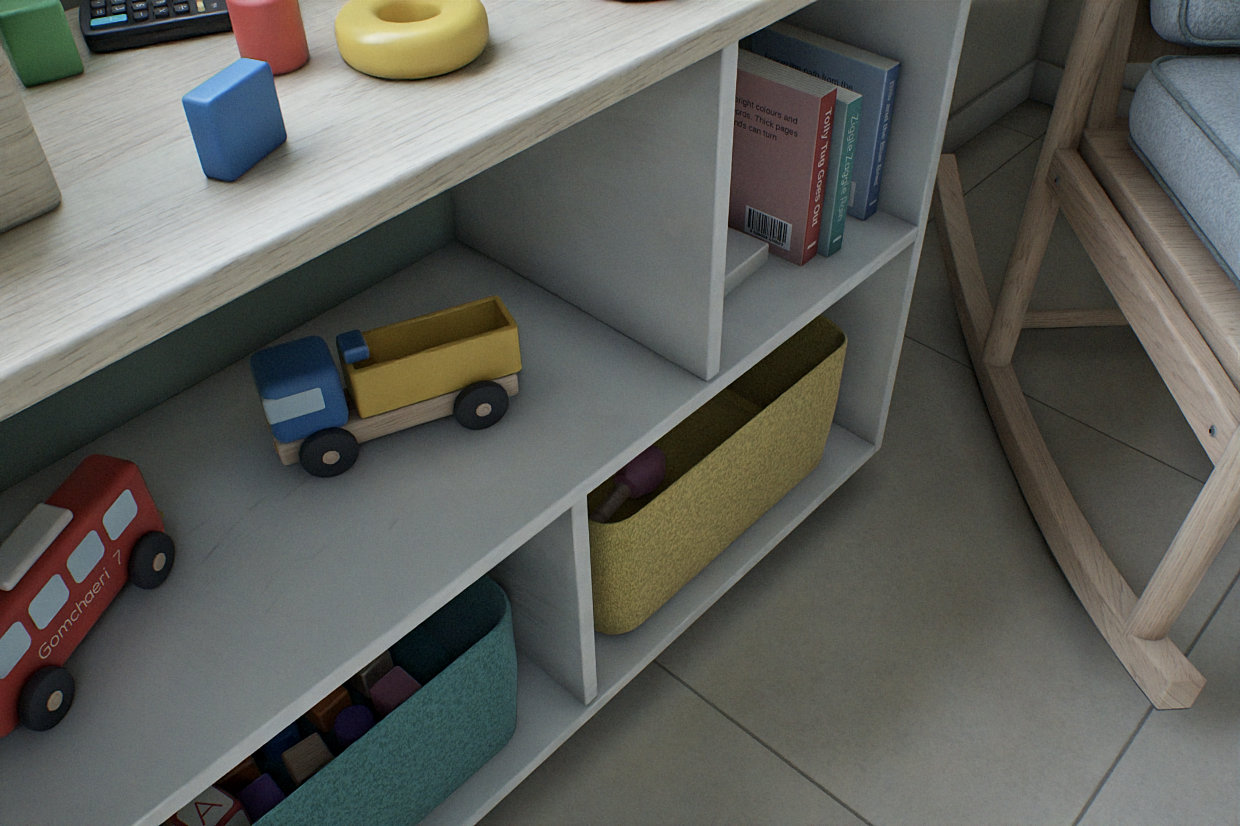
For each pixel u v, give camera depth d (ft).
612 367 2.856
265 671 2.183
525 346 2.924
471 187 3.099
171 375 2.767
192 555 2.407
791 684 3.449
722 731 3.331
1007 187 5.596
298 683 2.162
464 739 2.846
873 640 3.567
